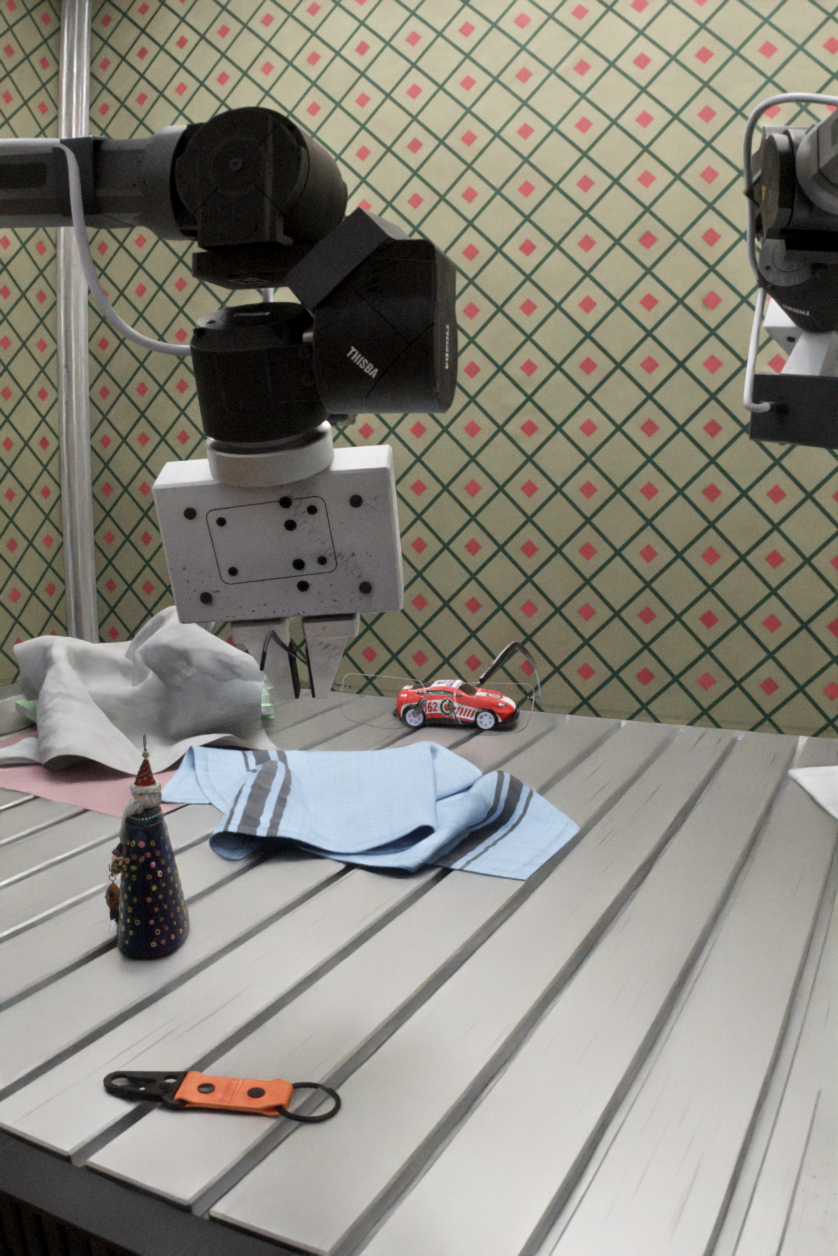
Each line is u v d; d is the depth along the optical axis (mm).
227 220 440
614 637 1105
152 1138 416
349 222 441
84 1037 499
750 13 932
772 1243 341
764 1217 356
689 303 1014
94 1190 383
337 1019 519
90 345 1351
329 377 452
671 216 1006
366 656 1239
